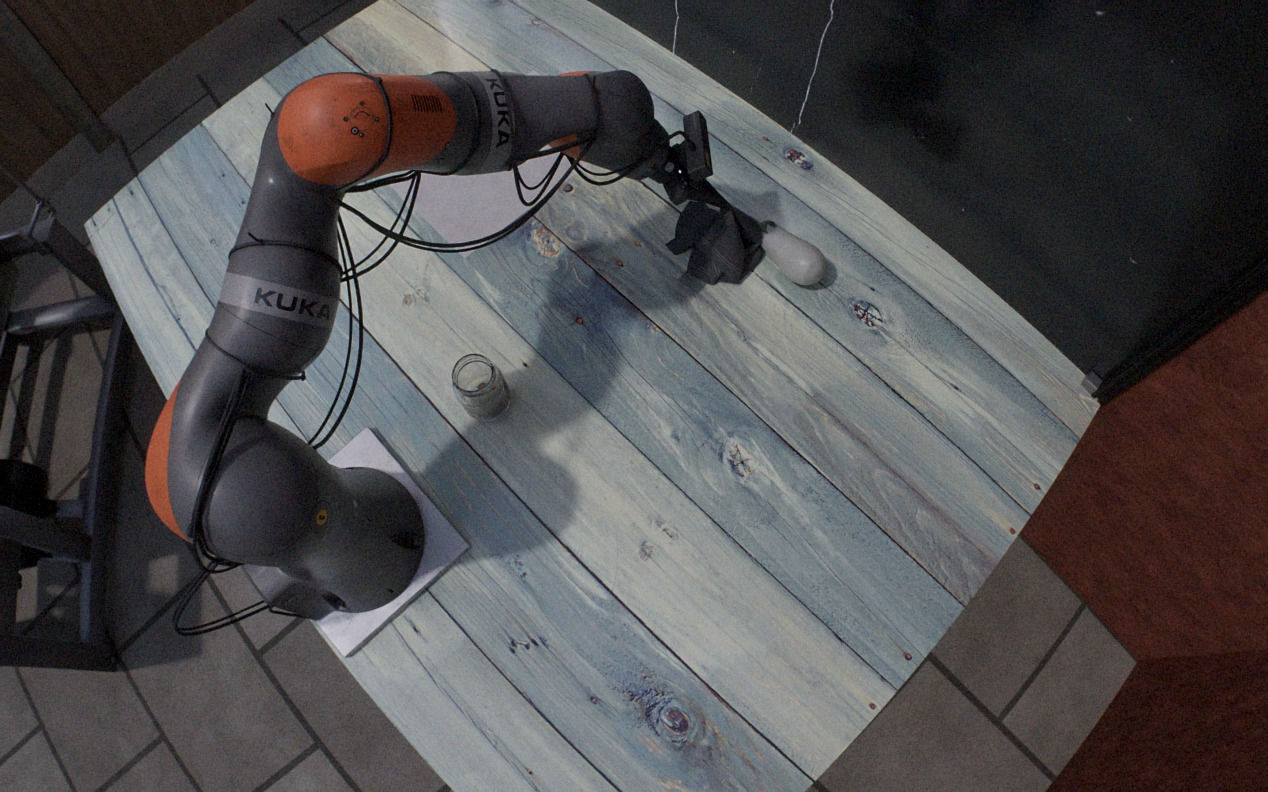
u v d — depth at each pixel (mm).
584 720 960
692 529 1074
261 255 658
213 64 2531
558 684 981
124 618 1651
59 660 1340
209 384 657
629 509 1087
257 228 676
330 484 728
